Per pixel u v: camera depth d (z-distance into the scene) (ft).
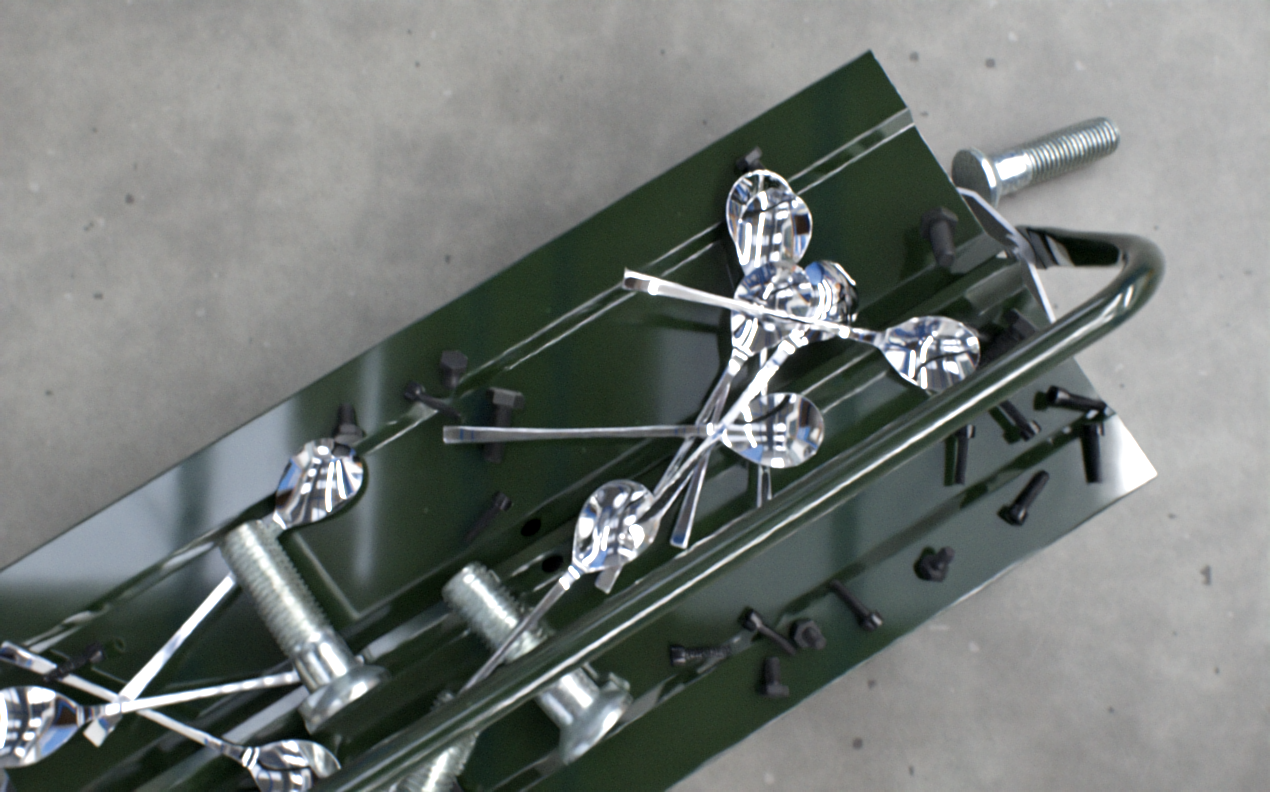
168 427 1.854
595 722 1.363
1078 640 1.819
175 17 1.938
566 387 1.538
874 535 1.511
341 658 1.389
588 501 1.456
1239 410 1.865
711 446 1.442
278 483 1.503
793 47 1.937
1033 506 1.503
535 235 1.895
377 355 1.522
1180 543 1.838
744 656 1.477
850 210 1.569
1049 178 1.911
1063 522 1.501
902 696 1.807
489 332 1.528
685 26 1.941
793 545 1.508
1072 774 1.794
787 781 1.791
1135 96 1.929
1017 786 1.791
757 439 1.472
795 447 1.457
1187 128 1.923
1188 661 1.816
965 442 1.491
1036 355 1.215
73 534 1.491
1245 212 1.906
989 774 1.793
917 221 1.570
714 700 1.471
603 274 1.539
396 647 1.458
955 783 1.791
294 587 1.412
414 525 1.516
